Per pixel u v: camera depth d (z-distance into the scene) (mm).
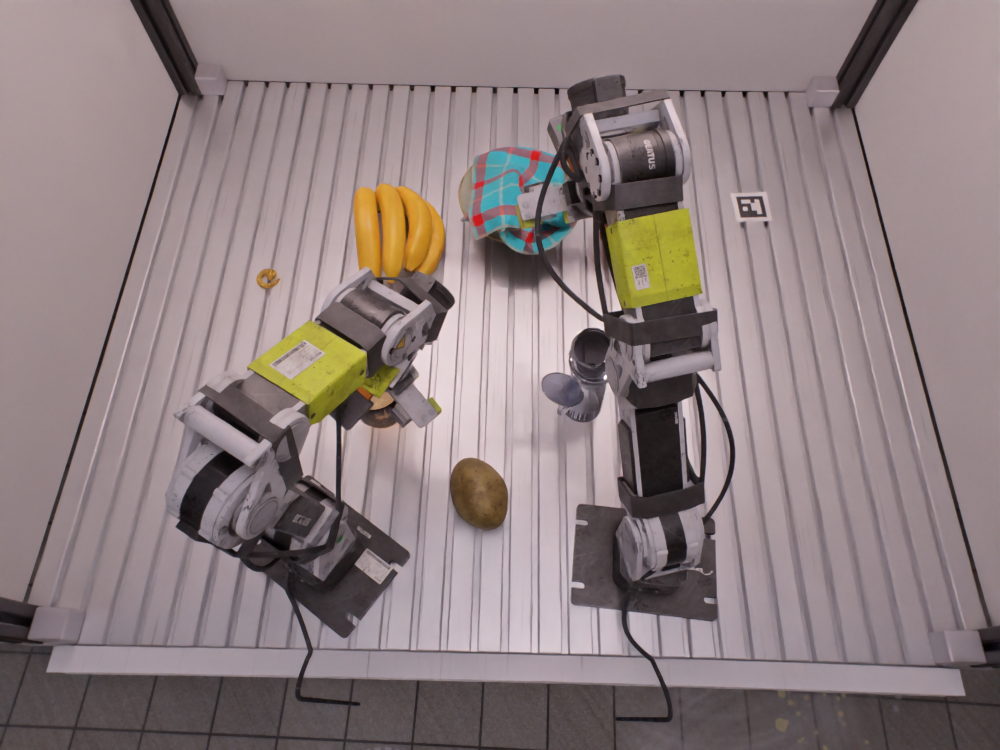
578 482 939
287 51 1199
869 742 1614
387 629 858
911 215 1050
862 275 1084
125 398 989
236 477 562
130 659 845
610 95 651
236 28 1162
